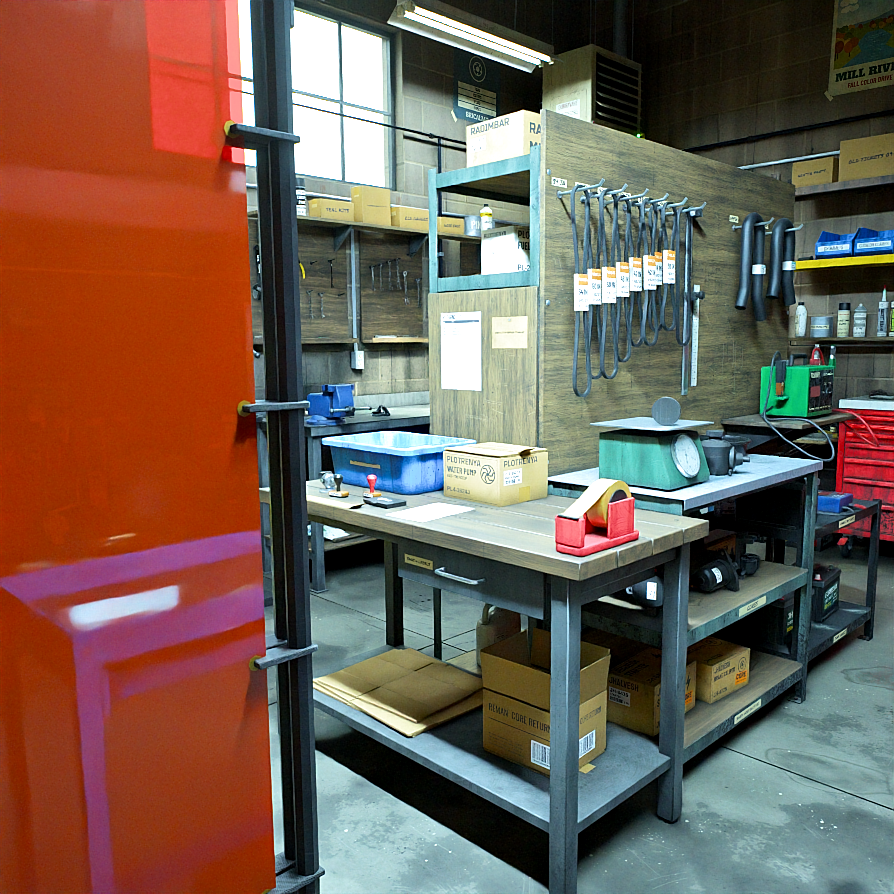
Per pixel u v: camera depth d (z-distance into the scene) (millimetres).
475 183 2851
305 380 4894
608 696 2545
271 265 696
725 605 2554
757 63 5462
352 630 3774
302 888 753
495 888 1990
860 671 3260
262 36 670
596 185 2392
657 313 2954
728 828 2225
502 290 2592
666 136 5992
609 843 2164
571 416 2647
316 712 2943
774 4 5346
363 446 2579
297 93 4776
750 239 3184
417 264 5411
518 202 3123
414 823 2261
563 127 2482
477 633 2994
